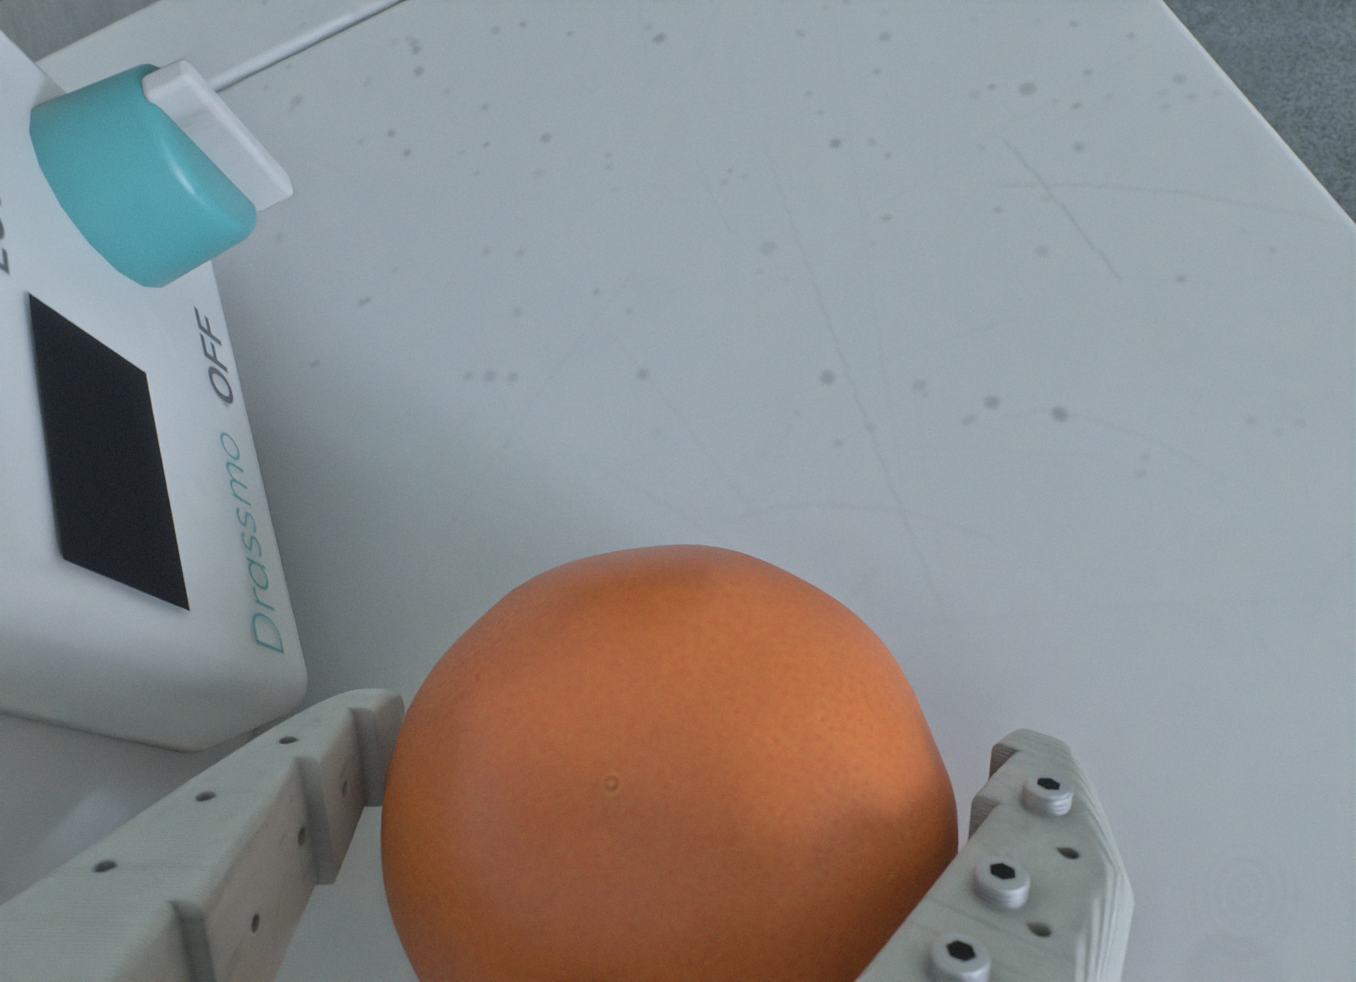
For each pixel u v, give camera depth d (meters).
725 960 0.082
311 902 0.129
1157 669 0.117
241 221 0.130
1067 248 0.139
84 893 0.078
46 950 0.072
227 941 0.082
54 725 0.107
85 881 0.080
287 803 0.094
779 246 0.149
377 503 0.148
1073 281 0.137
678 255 0.152
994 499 0.129
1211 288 0.132
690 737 0.088
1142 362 0.131
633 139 0.161
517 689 0.093
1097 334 0.133
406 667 0.138
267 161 0.132
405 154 0.171
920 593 0.126
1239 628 0.117
